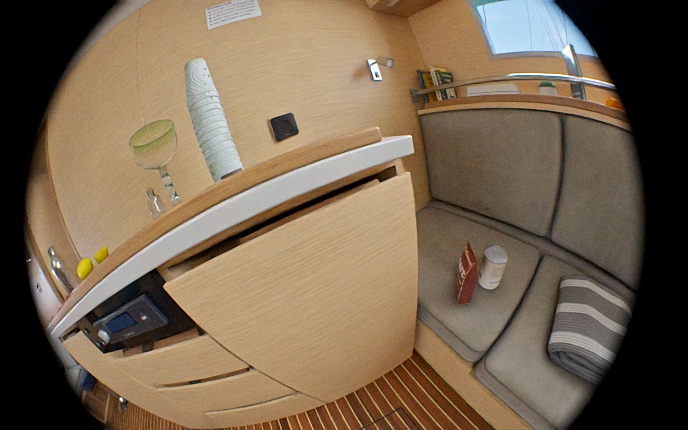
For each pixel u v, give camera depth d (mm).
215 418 311
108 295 110
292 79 501
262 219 223
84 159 194
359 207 250
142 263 137
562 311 161
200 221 161
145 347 181
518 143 362
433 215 819
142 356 161
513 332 246
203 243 198
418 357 646
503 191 496
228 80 416
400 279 346
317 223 233
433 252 617
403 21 522
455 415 327
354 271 285
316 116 583
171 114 371
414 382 544
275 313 252
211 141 295
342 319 316
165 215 146
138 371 156
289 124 552
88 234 274
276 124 530
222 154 315
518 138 354
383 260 305
